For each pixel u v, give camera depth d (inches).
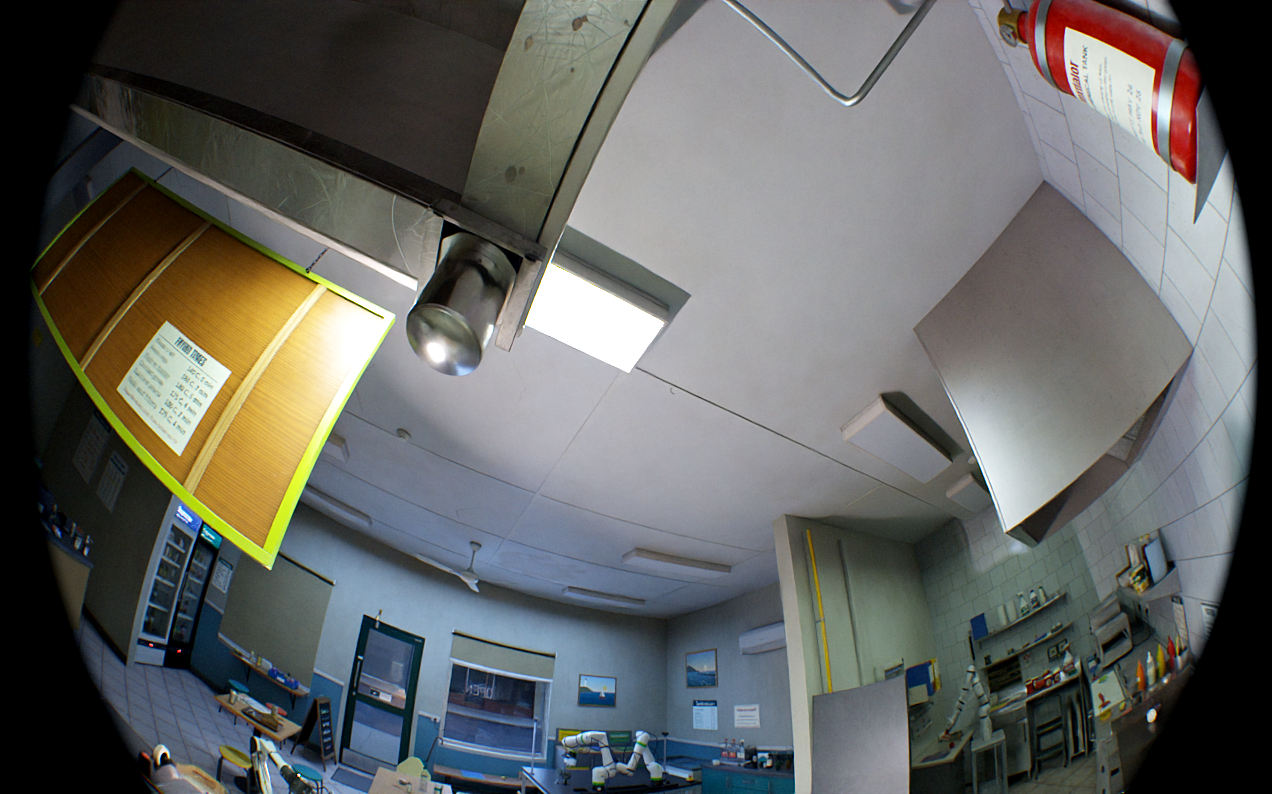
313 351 34.84
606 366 67.09
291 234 46.22
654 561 131.89
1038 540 46.69
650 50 5.26
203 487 18.03
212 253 28.78
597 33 5.04
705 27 28.24
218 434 21.47
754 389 62.47
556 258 44.11
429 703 134.45
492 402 75.25
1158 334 11.92
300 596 122.77
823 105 32.15
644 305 48.39
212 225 30.11
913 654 103.20
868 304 49.36
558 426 79.86
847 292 48.27
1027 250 32.89
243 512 20.51
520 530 124.79
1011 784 38.03
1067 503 42.24
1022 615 79.14
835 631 91.85
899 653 99.70
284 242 47.06
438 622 164.31
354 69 12.11
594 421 78.15
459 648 161.73
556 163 6.67
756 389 62.46
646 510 107.22
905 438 67.88
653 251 45.83
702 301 50.72
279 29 10.58
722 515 109.50
